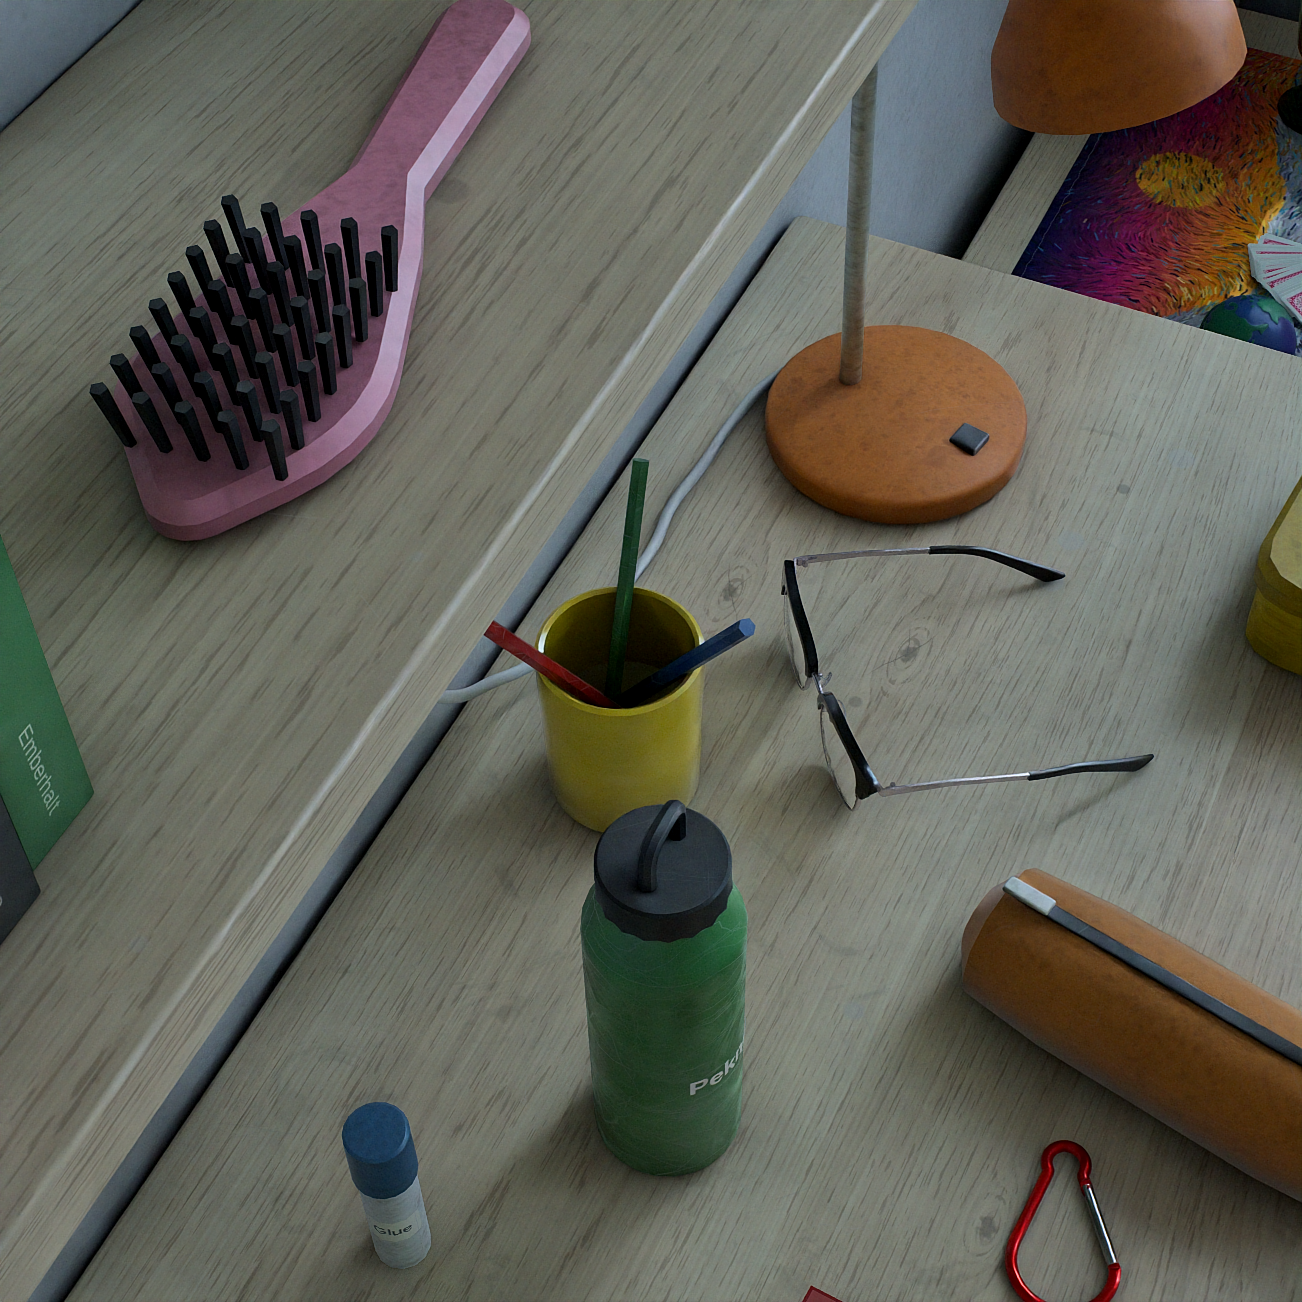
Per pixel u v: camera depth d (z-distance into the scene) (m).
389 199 0.548
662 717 0.929
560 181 0.572
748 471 1.146
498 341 0.532
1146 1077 0.870
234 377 0.492
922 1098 0.906
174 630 0.474
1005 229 1.674
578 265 0.550
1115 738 1.026
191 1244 0.870
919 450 1.120
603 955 0.775
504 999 0.941
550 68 0.605
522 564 0.506
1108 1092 0.906
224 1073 0.920
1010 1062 0.916
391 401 0.511
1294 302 1.601
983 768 1.017
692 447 1.158
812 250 1.261
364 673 0.465
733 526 1.120
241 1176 0.889
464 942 0.960
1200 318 1.602
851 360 1.137
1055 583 1.090
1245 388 1.179
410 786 1.033
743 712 1.041
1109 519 1.118
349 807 0.459
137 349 0.493
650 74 0.602
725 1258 0.862
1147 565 1.097
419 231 0.545
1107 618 1.075
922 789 0.965
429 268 0.550
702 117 0.589
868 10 0.620
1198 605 1.079
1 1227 0.384
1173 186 1.703
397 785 1.017
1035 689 1.047
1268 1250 0.860
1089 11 0.865
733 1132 0.886
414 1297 0.854
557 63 0.606
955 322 1.218
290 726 0.456
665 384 1.183
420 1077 0.917
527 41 0.602
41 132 0.591
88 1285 0.860
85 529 0.494
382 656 0.468
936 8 1.441
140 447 0.493
